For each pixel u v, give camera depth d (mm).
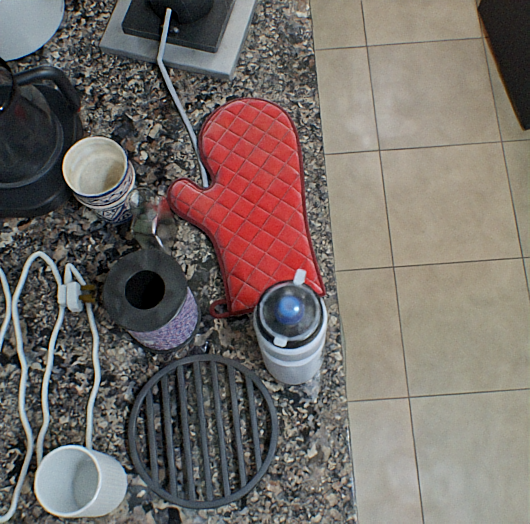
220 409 886
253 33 1069
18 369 928
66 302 926
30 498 879
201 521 864
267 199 957
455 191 1953
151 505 871
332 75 2076
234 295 922
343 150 2002
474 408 1776
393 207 1945
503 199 1940
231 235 943
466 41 2094
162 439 895
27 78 868
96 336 931
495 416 1768
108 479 787
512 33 1900
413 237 1917
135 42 1054
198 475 880
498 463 1734
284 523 859
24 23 1011
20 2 982
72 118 996
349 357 1826
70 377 923
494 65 2067
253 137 986
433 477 1731
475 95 2039
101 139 899
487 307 1852
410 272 1888
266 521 861
